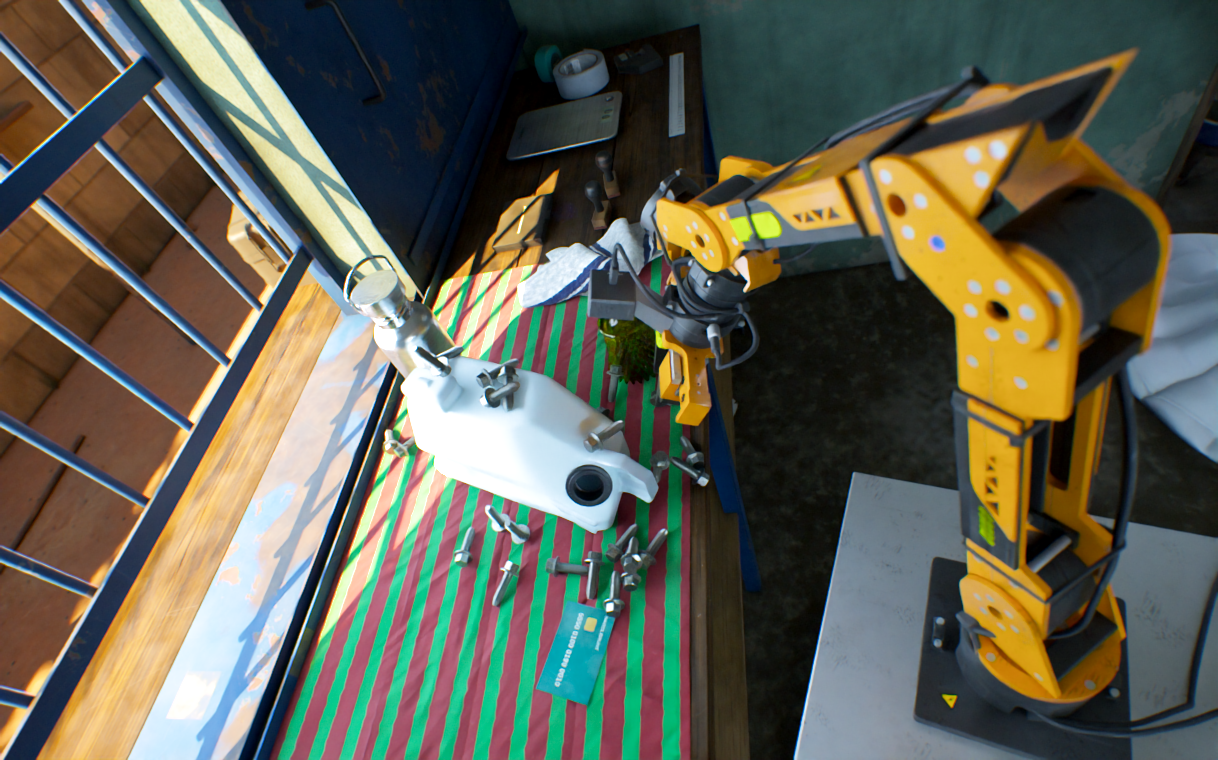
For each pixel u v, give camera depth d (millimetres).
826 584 1514
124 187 3473
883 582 591
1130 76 1580
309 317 1083
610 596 616
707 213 457
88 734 698
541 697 588
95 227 3300
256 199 879
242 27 702
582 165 1144
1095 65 240
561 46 1628
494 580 676
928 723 508
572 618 625
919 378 1788
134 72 716
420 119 1057
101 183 3354
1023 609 405
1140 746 471
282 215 901
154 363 2937
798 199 344
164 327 3114
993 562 405
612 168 1119
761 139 1786
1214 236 1795
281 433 919
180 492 716
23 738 551
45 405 2972
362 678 650
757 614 1515
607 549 662
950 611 547
